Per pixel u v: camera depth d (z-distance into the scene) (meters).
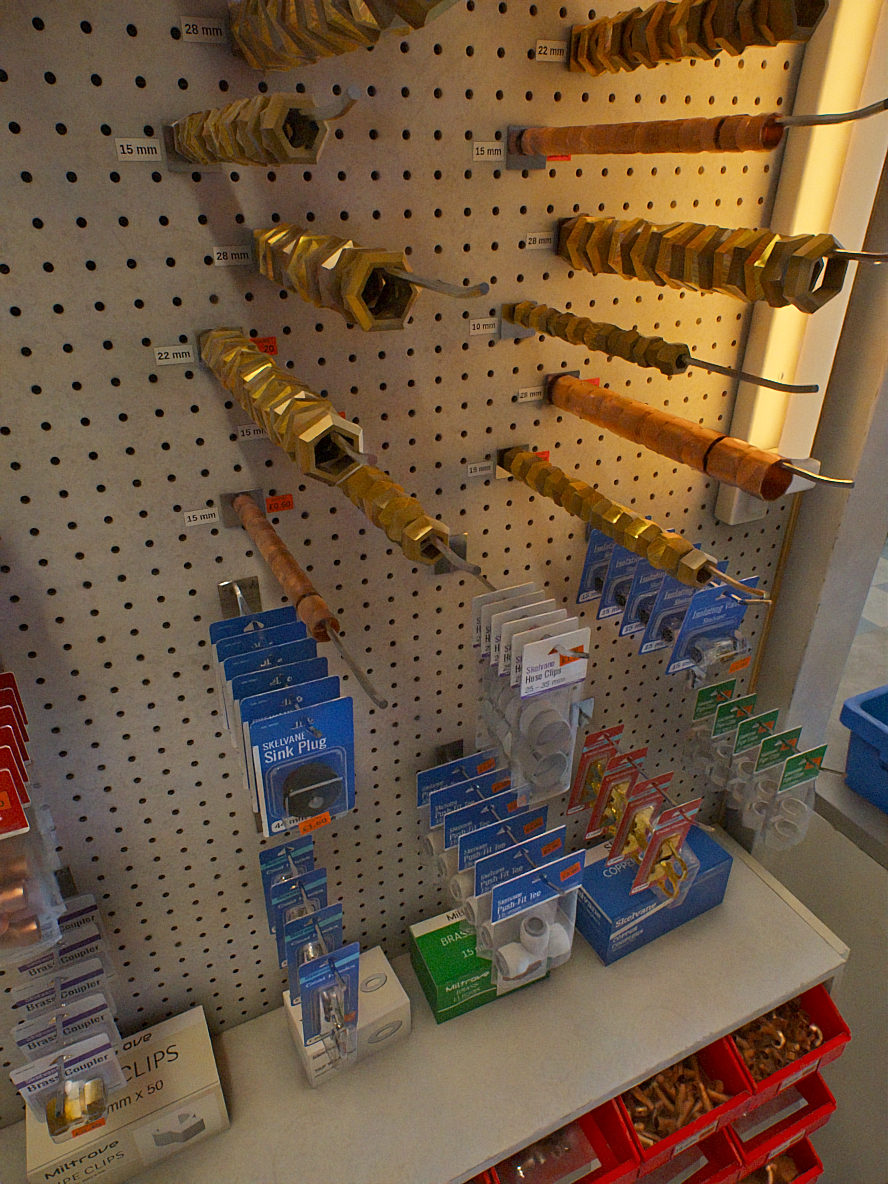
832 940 0.994
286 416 0.380
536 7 0.553
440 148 0.566
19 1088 0.569
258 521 0.567
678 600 0.700
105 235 0.501
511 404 0.688
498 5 0.542
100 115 0.473
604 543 0.774
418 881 0.928
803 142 0.673
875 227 0.771
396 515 0.421
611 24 0.538
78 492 0.563
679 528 0.853
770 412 0.791
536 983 0.941
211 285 0.541
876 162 0.644
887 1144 1.247
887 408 0.820
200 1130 0.784
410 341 0.621
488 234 0.610
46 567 0.577
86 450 0.553
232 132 0.358
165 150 0.494
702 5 0.467
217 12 0.476
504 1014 0.908
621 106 0.612
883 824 1.159
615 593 0.764
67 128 0.469
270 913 0.790
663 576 0.729
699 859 0.999
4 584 0.570
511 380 0.678
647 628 0.706
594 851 1.010
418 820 0.880
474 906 0.789
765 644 1.014
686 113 0.638
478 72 0.555
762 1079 0.975
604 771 0.931
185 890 0.776
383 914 0.927
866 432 0.825
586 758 0.895
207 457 0.592
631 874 0.978
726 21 0.453
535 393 0.694
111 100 0.472
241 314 0.557
